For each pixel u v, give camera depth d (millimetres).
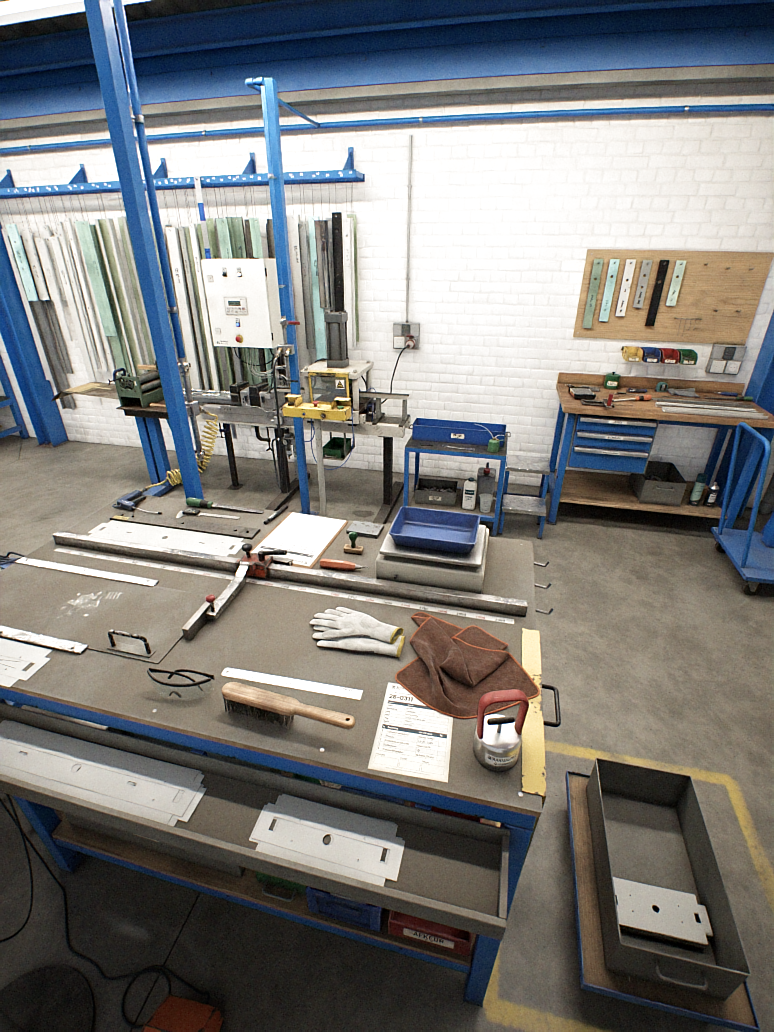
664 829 1566
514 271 3483
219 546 1568
